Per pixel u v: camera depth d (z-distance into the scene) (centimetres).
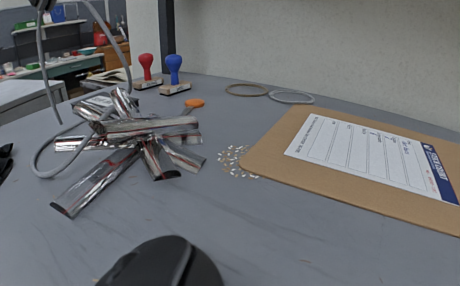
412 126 33.4
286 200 18.9
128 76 27.1
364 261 13.3
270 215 17.4
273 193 19.7
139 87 45.4
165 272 6.5
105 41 256.7
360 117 34.7
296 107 37.4
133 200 18.5
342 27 37.8
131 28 66.1
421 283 11.2
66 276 12.0
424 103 34.8
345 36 38.2
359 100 41.8
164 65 58.3
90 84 93.1
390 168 22.0
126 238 15.1
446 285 10.6
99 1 255.2
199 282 6.5
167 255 7.5
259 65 50.3
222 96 42.4
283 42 45.2
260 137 28.6
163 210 17.7
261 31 46.5
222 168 22.8
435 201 17.3
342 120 33.3
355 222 16.4
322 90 45.1
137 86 45.5
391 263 12.9
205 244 15.1
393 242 14.4
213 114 34.8
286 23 43.0
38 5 20.7
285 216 17.3
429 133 31.2
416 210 16.6
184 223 16.6
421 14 29.1
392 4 31.2
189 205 18.3
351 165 22.6
